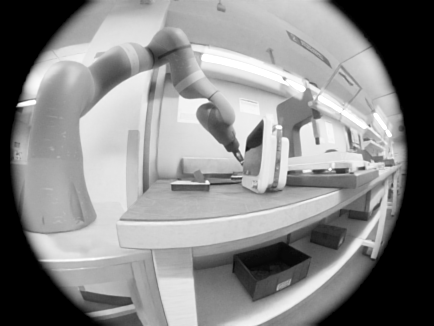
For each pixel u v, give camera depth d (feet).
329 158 0.975
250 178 1.158
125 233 0.370
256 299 1.620
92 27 2.558
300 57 4.429
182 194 0.945
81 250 0.491
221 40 4.185
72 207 0.758
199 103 3.160
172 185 1.114
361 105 6.744
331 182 0.808
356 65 5.615
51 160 0.649
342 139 5.116
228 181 1.720
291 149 1.984
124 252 0.601
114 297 1.658
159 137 2.853
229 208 0.569
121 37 2.176
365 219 3.335
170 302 0.454
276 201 0.637
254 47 4.406
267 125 0.877
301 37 4.640
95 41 1.984
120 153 2.091
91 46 1.957
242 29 3.582
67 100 0.692
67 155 0.771
